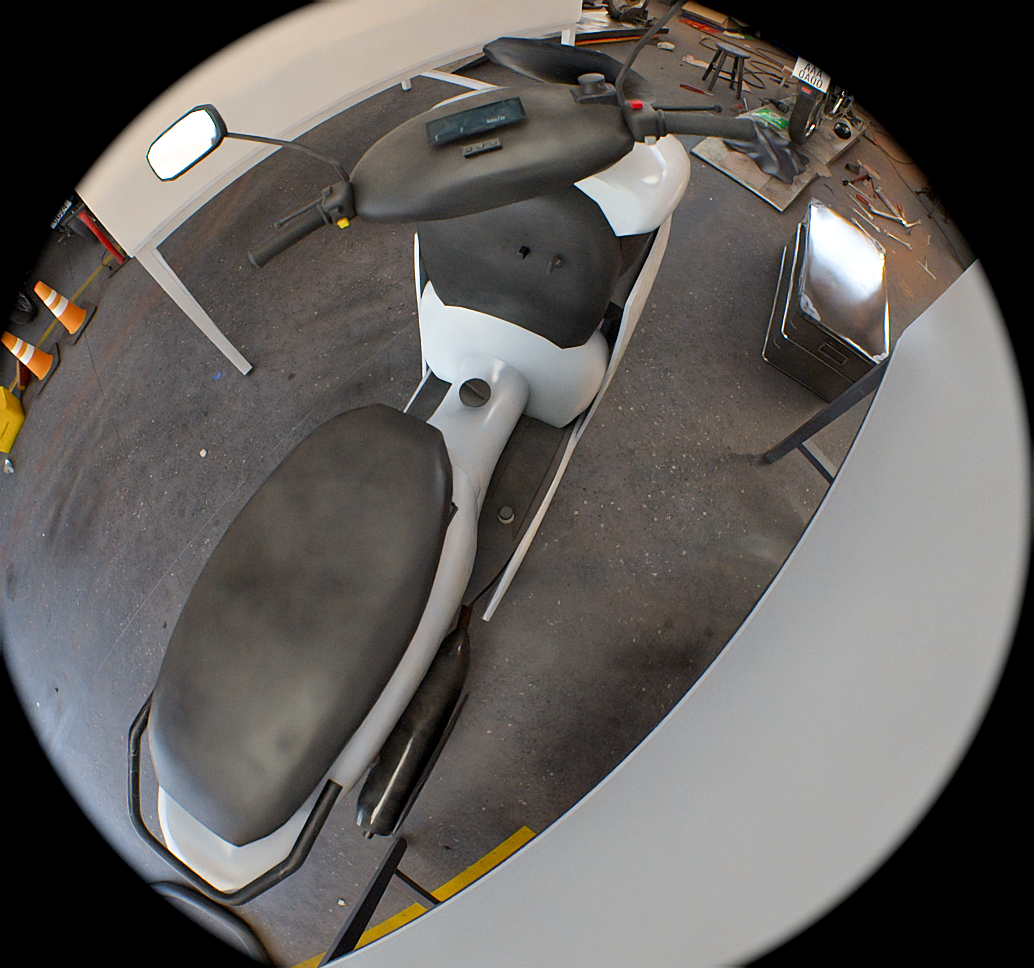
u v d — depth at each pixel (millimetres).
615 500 1426
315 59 748
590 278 713
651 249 835
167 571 1382
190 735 458
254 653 514
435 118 489
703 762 390
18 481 1498
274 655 517
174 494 1455
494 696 1285
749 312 1610
